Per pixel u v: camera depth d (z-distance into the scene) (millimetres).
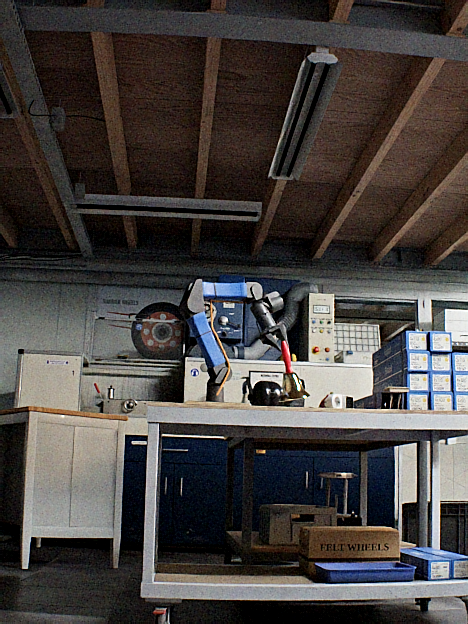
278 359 5866
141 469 5430
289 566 2960
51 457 4056
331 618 2769
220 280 6485
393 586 2389
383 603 3126
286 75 4413
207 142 4913
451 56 3718
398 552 2713
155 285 7314
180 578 2487
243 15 3470
